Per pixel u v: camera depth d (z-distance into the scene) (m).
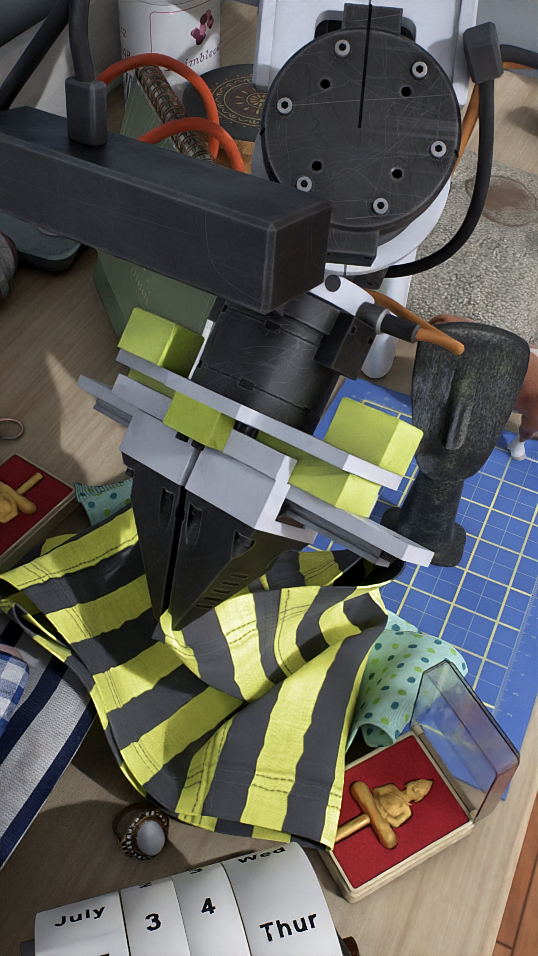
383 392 0.620
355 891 0.400
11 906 0.401
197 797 0.407
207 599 0.389
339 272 0.337
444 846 0.420
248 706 0.428
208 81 0.677
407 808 0.423
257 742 0.418
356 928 0.403
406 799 0.426
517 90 0.917
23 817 0.384
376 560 0.337
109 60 0.845
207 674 0.416
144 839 0.405
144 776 0.415
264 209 0.246
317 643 0.475
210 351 0.378
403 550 0.325
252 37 0.960
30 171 0.281
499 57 0.317
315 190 0.285
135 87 0.581
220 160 0.739
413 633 0.481
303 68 0.283
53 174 0.276
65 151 0.273
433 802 0.426
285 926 0.300
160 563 0.400
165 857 0.418
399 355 0.649
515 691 0.479
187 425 0.371
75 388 0.610
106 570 0.484
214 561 0.375
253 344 0.365
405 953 0.397
